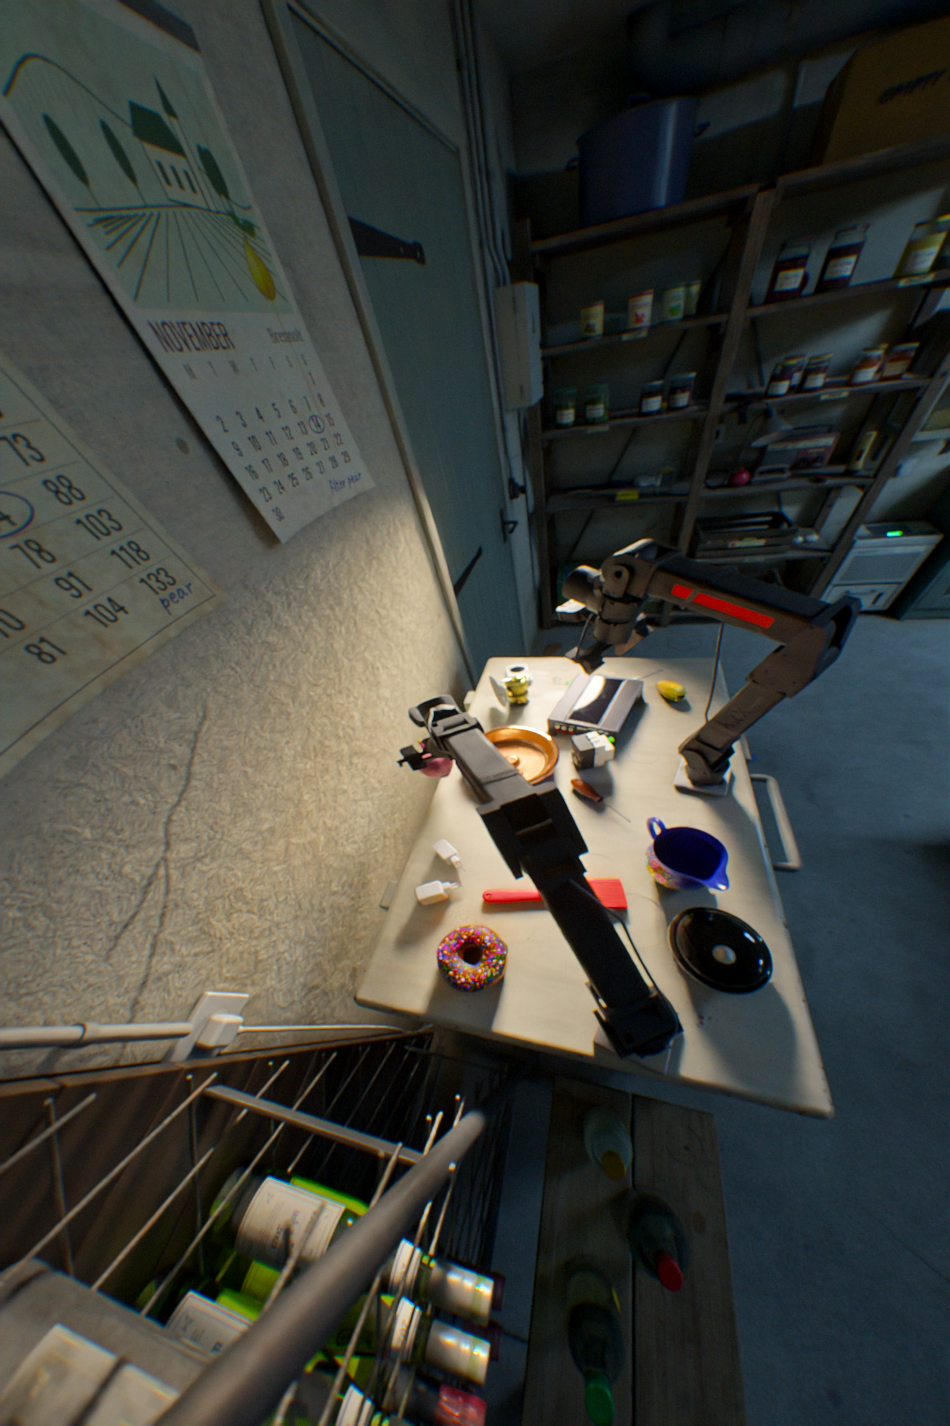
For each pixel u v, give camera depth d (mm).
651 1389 564
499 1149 976
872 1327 789
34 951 342
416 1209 301
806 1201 908
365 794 824
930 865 1360
